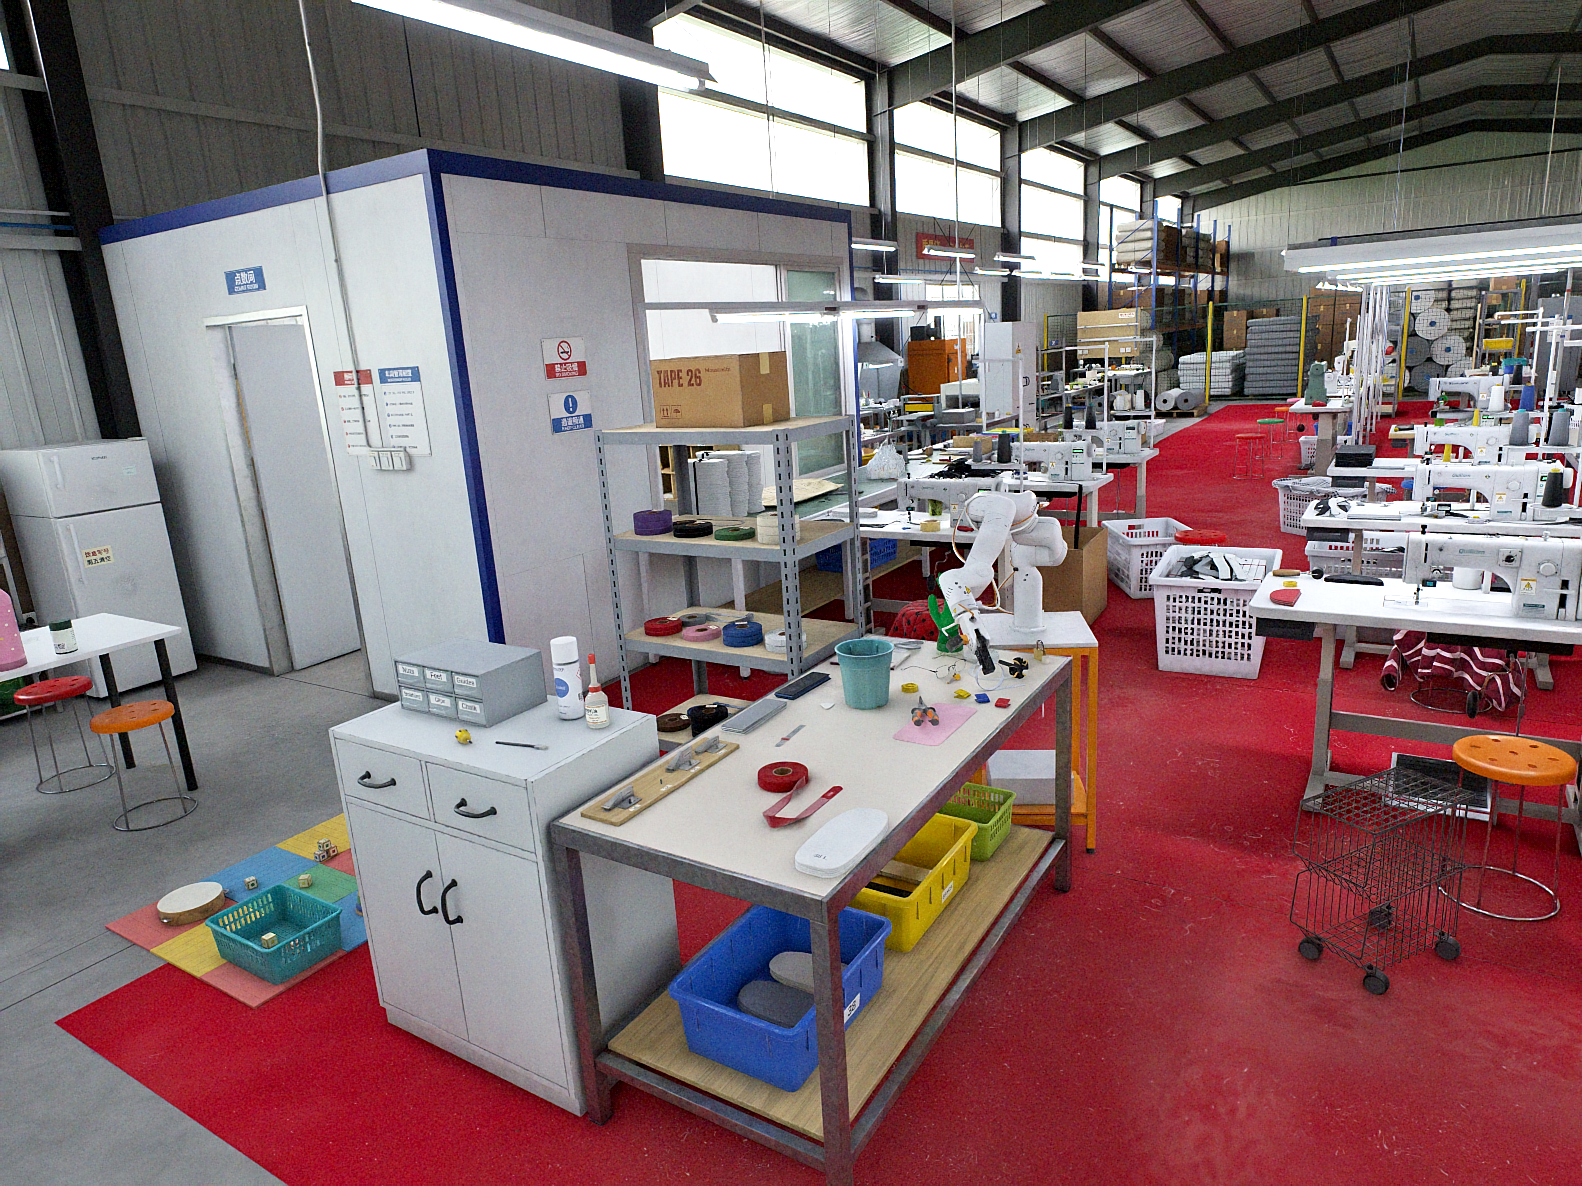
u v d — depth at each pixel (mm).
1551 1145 2113
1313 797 2664
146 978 3035
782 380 3189
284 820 4048
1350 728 3737
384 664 5350
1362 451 6266
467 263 4485
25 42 5739
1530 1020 2479
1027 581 3318
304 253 4876
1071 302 22676
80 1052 2720
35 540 5612
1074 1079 2385
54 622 3930
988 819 3212
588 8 9448
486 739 2397
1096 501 6569
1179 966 2772
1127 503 9699
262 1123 2417
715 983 2375
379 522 5072
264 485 5783
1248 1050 2441
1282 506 7987
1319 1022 2520
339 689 5658
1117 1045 2487
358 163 7581
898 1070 2197
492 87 8579
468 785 2272
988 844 2992
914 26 12707
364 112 7590
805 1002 2377
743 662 3162
